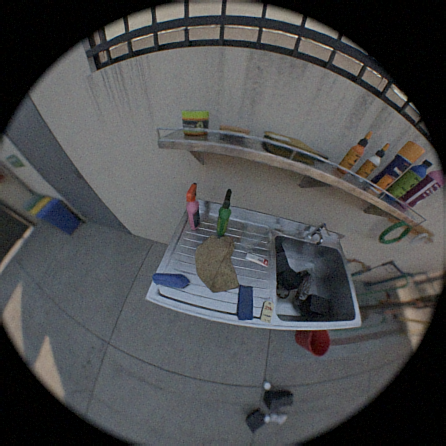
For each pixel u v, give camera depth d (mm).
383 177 234
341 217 553
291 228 719
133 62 198
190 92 285
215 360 851
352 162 248
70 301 930
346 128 247
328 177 257
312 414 456
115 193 842
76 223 1524
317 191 483
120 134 431
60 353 579
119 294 1110
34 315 684
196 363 823
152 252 1461
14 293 704
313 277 804
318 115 254
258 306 457
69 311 864
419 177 157
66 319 804
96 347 740
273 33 128
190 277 514
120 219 1253
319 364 771
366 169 246
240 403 604
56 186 940
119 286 1161
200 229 669
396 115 137
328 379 654
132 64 203
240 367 816
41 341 563
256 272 548
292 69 180
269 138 300
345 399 471
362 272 819
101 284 1133
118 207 1025
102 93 270
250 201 651
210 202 708
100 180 735
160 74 238
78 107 301
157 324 1000
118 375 638
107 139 453
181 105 324
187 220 696
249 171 504
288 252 824
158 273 470
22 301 703
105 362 679
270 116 306
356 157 232
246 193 612
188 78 248
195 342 941
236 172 524
